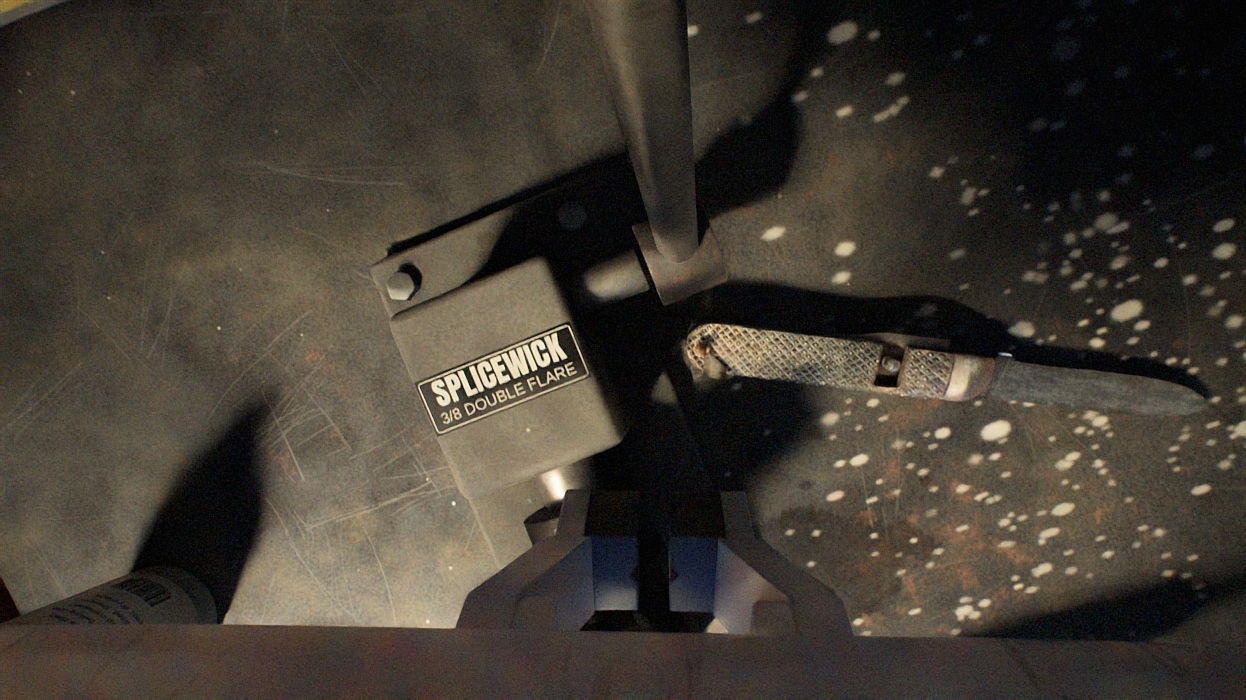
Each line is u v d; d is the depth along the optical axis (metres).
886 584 0.293
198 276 0.296
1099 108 0.270
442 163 0.286
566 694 0.076
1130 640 0.289
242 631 0.086
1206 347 0.276
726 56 0.275
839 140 0.276
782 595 0.103
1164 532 0.284
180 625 0.088
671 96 0.109
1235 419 0.278
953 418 0.284
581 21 0.277
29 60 0.291
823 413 0.287
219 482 0.305
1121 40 0.267
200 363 0.300
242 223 0.293
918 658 0.081
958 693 0.077
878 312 0.282
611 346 0.277
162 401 0.303
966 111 0.272
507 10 0.278
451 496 0.299
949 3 0.269
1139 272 0.275
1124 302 0.276
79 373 0.303
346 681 0.078
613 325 0.276
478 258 0.277
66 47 0.290
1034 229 0.275
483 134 0.284
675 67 0.101
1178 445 0.280
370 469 0.300
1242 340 0.275
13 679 0.079
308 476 0.302
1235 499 0.281
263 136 0.289
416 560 0.303
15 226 0.298
